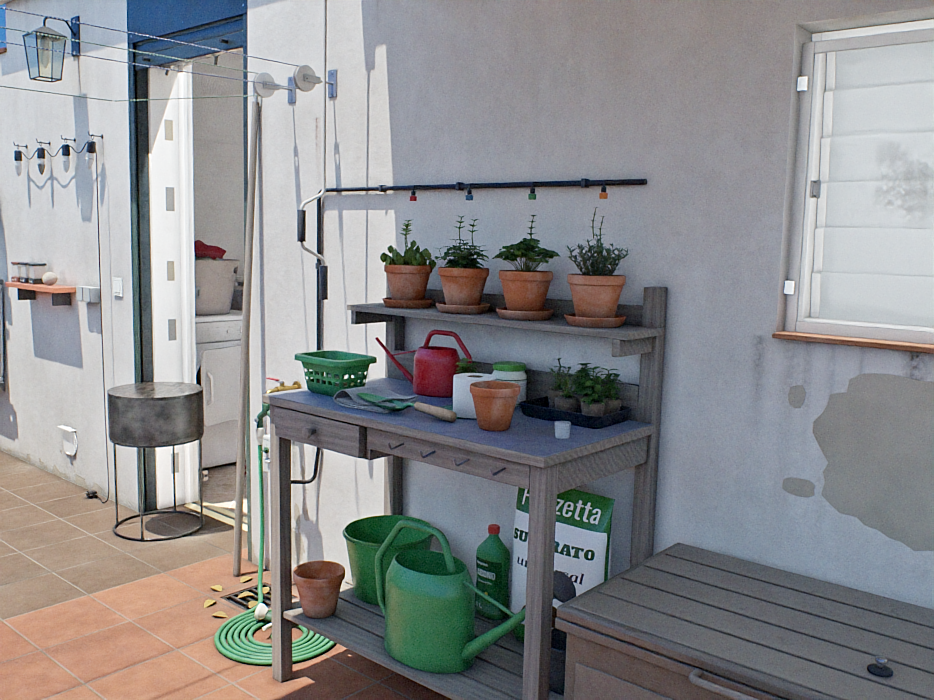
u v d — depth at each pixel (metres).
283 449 2.449
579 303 2.135
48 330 4.511
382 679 2.566
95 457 4.275
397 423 2.097
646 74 2.146
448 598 2.147
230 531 3.806
